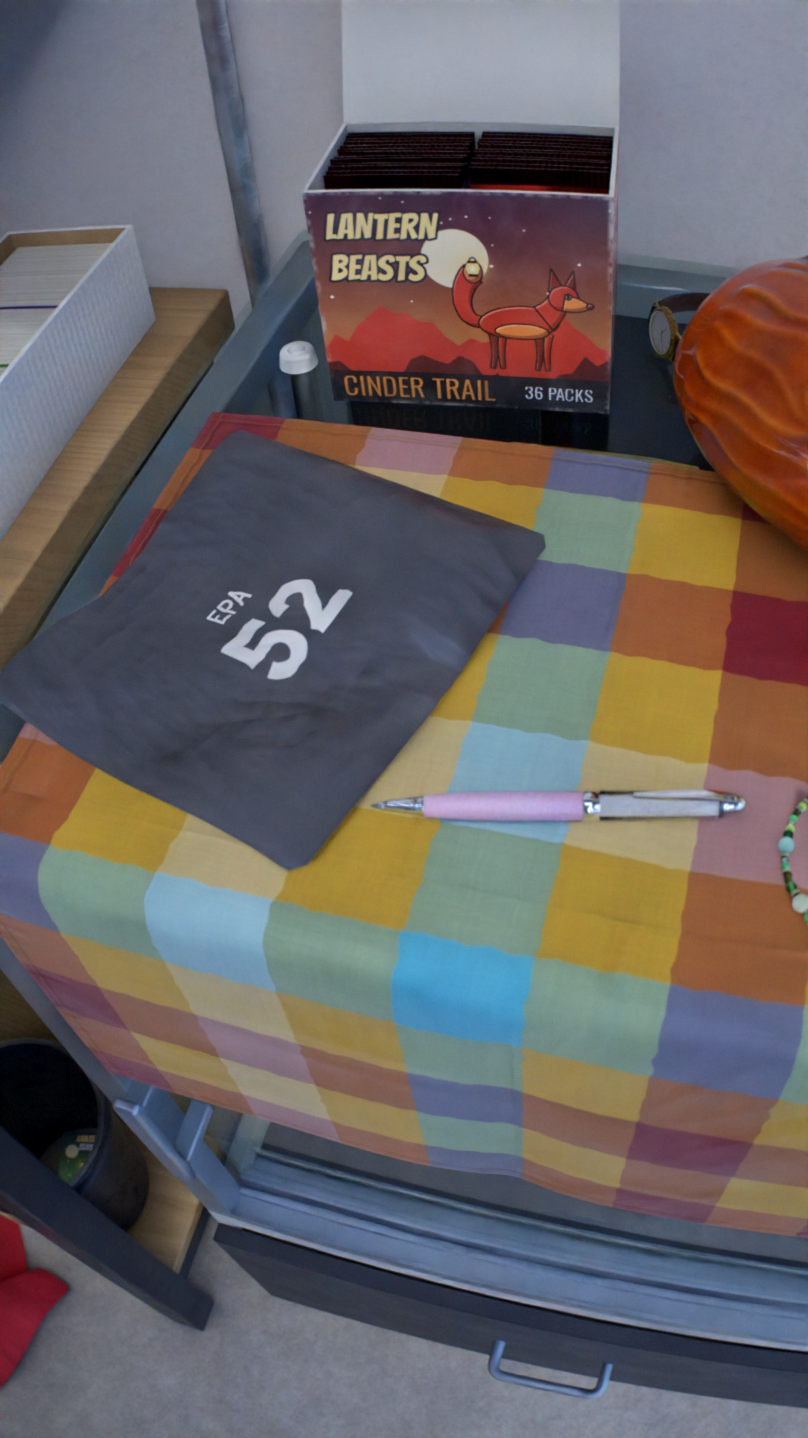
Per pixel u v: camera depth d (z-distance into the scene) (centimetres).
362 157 53.6
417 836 42.6
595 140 53.2
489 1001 38.4
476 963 38.7
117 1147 101.4
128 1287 98.1
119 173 73.2
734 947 38.5
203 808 43.1
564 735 44.9
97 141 71.4
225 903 41.0
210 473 54.4
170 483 56.9
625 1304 79.2
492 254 51.5
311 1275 88.8
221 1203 83.4
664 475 54.0
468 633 47.5
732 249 65.6
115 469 68.9
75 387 68.3
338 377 58.9
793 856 40.6
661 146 61.7
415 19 52.3
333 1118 53.3
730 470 47.8
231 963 41.8
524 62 52.4
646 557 50.6
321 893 41.0
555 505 53.3
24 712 47.0
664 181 63.5
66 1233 81.4
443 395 58.6
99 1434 108.2
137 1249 95.4
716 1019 36.6
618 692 46.0
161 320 76.8
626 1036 37.5
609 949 38.7
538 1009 38.0
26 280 70.2
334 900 40.8
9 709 49.6
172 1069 55.3
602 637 47.9
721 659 46.6
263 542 52.1
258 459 54.1
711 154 61.0
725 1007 36.8
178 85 66.6
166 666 48.1
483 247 51.3
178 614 50.6
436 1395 110.0
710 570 49.9
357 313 55.5
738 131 59.3
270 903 40.8
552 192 48.5
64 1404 110.5
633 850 41.4
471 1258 82.7
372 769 43.9
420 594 48.2
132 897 41.6
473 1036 40.3
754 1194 46.7
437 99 54.3
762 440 45.0
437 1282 87.1
